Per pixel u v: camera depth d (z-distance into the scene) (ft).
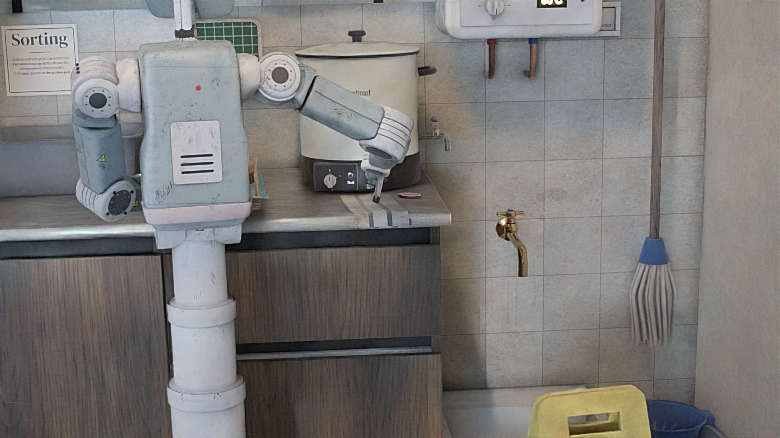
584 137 9.530
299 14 9.162
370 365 7.772
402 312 7.714
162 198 6.160
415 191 8.295
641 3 9.337
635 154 9.590
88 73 6.113
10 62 9.069
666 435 9.116
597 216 9.676
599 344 9.910
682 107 9.537
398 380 7.808
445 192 9.542
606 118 9.510
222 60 6.141
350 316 7.694
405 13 9.220
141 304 7.576
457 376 9.877
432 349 7.885
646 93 9.491
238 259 7.561
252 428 7.805
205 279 6.375
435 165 9.489
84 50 9.099
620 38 9.383
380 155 6.731
